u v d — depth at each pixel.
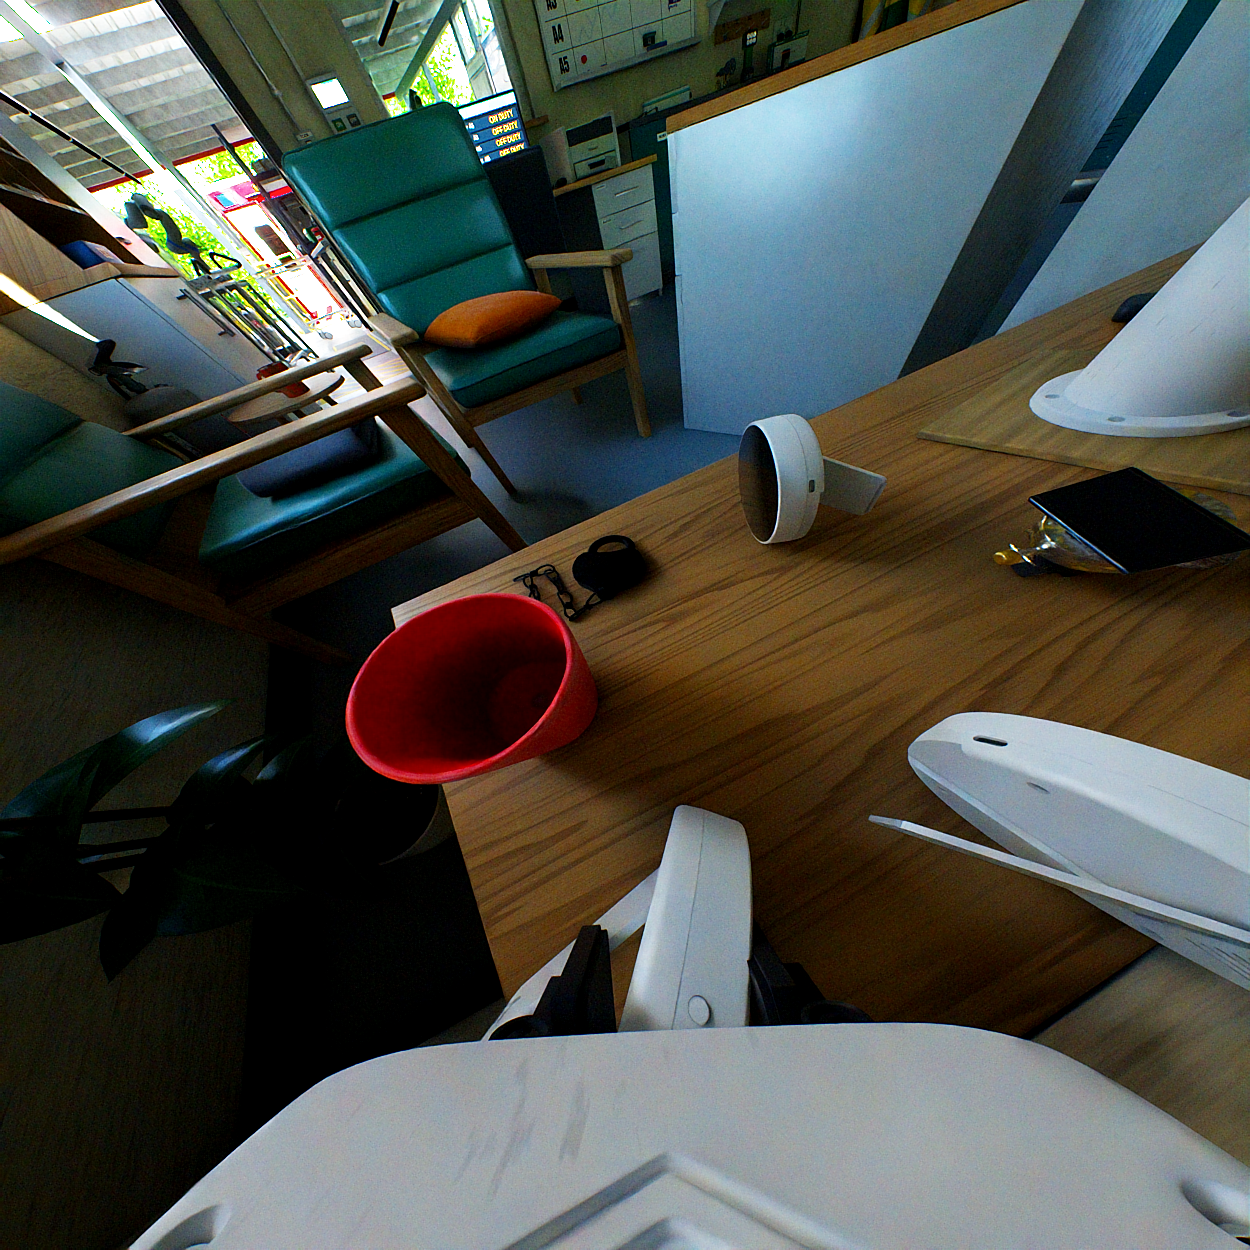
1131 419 0.249
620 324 1.036
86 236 1.316
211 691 0.735
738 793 0.177
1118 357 0.242
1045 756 0.098
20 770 0.460
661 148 2.219
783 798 0.172
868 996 0.129
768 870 0.157
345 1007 0.525
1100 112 0.697
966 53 0.493
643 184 2.138
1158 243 0.461
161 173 4.807
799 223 0.724
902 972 0.131
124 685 0.618
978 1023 0.120
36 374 0.941
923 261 0.673
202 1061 0.420
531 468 1.435
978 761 0.111
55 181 1.456
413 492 0.710
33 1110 0.329
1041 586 0.208
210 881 0.264
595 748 0.206
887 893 0.144
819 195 0.677
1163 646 0.176
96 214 1.589
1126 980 0.119
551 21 1.898
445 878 0.601
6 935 0.223
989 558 0.226
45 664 0.552
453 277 1.160
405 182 1.000
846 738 0.181
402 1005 0.513
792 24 2.271
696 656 0.229
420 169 0.993
